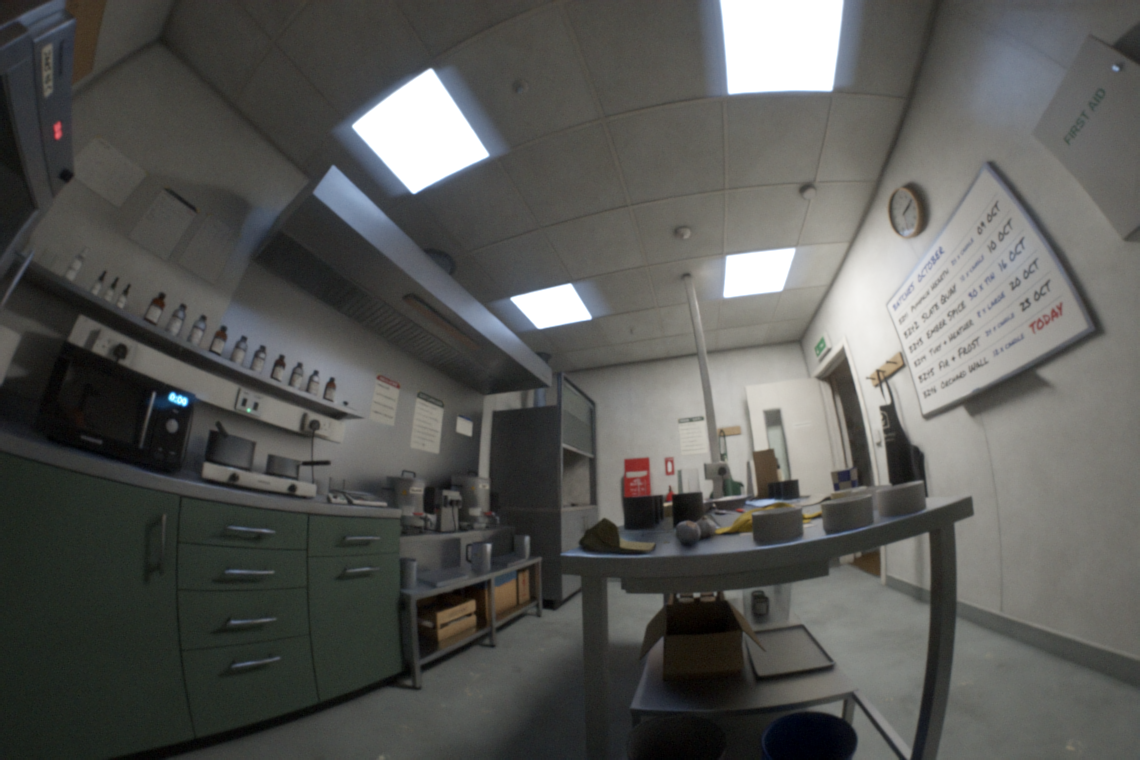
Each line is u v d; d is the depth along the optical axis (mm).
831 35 673
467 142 1306
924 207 1014
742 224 1868
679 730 531
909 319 1363
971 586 717
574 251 2159
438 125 1184
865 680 689
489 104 1130
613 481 3556
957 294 925
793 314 2894
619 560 488
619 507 3429
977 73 365
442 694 915
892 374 1637
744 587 654
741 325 3135
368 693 763
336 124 1015
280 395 1105
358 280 1386
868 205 1511
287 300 1195
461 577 1433
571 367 4113
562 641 1646
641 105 1175
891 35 556
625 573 477
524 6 724
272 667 449
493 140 1320
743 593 2266
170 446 427
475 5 688
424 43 791
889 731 272
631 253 2186
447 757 541
